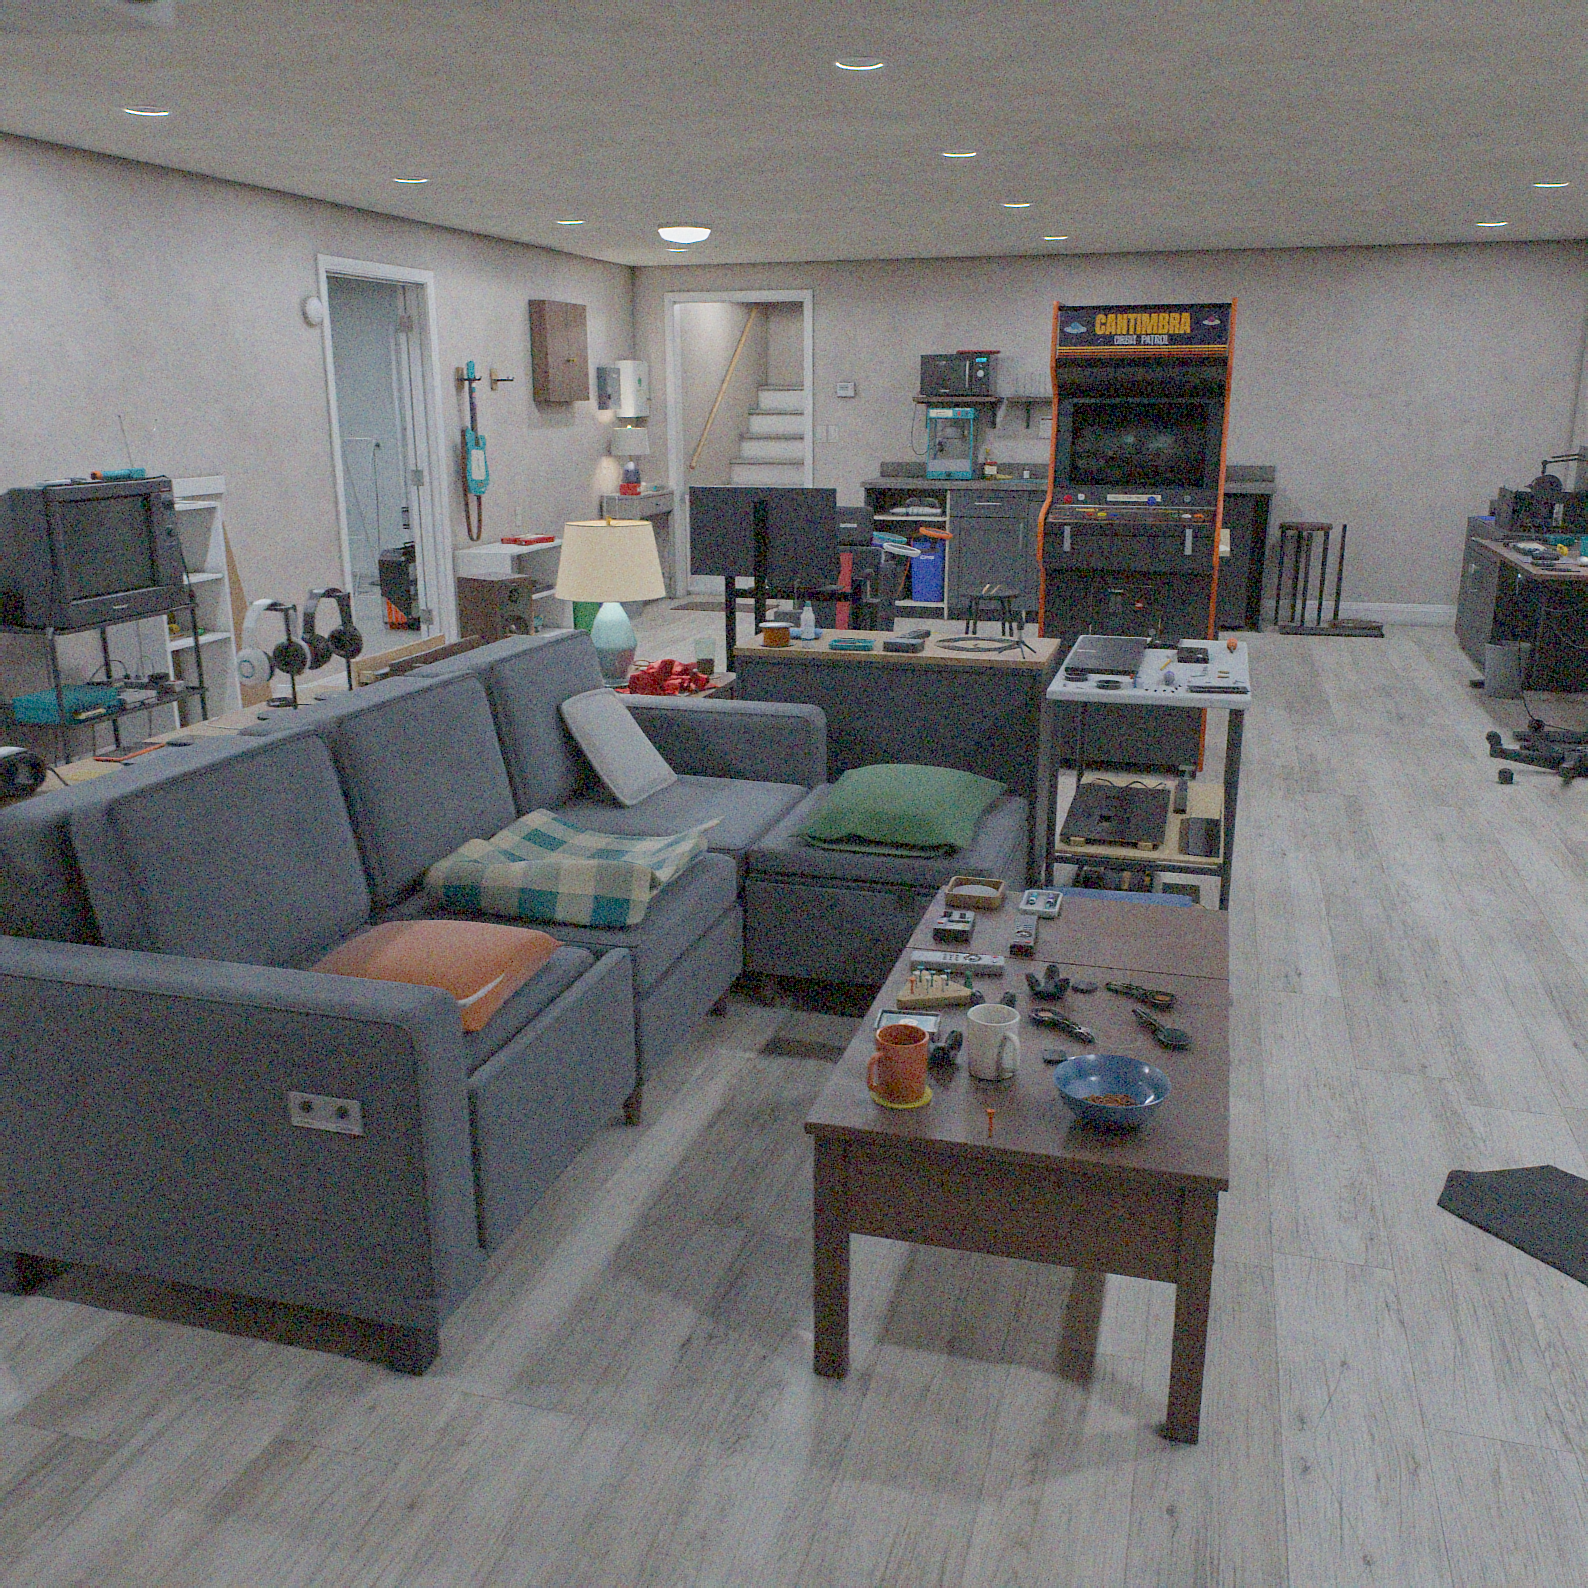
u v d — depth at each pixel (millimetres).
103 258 5490
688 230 7703
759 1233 2621
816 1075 3229
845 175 6052
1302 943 3995
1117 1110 2028
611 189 6442
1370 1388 2208
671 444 10520
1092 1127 2097
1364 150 5467
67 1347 2312
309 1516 1962
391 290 11471
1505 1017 3518
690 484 10903
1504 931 4080
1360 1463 2053
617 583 4322
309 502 6840
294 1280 2237
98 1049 2231
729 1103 3102
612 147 5351
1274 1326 2355
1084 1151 2030
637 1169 2839
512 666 3648
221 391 6187
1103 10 3460
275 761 2723
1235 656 4138
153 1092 2222
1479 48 3853
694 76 4163
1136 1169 1990
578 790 3922
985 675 4076
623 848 3380
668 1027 3056
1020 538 9382
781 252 9314
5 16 1596
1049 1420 2141
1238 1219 2661
